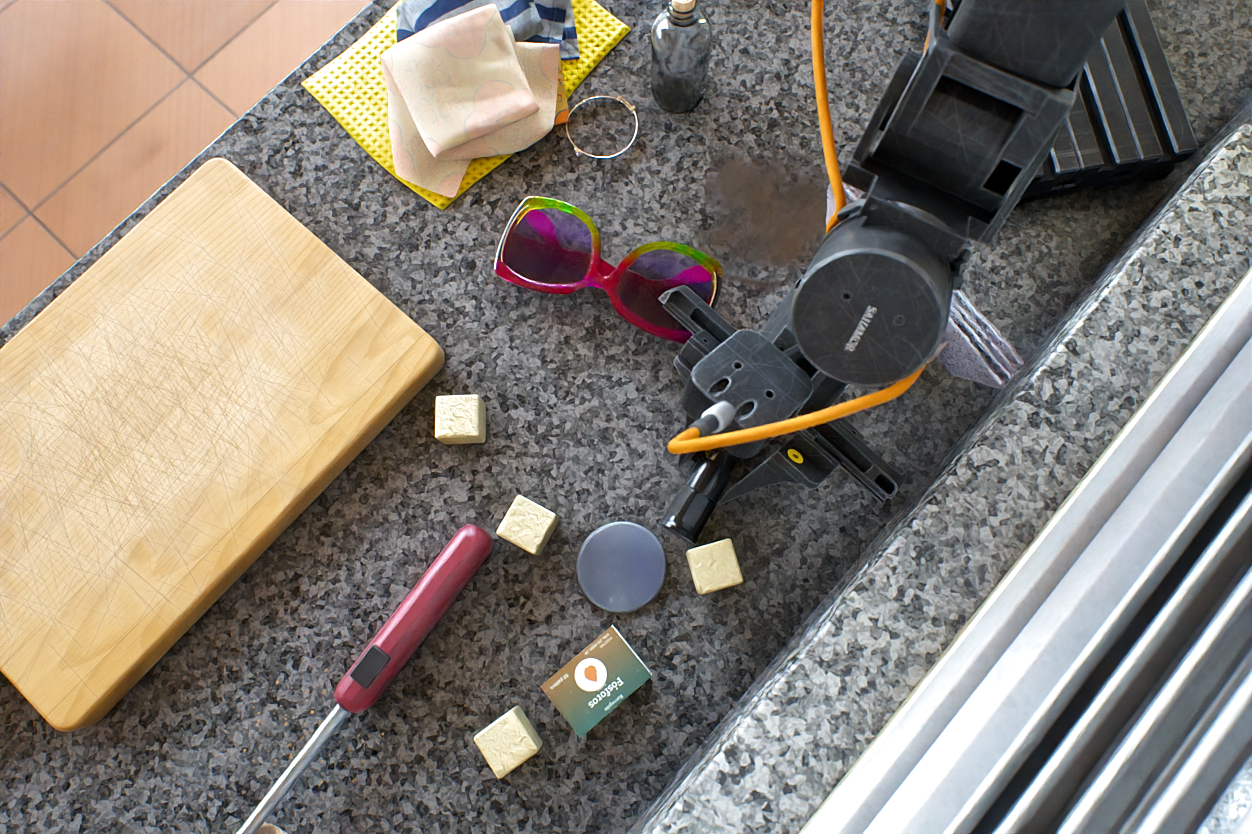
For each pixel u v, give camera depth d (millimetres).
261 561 514
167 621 485
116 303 532
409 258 560
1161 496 354
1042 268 553
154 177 1573
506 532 493
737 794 387
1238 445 359
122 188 1569
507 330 548
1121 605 316
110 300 532
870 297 328
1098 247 556
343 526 519
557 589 508
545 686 480
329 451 508
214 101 1610
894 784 362
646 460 526
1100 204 564
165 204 548
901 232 340
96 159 1583
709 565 487
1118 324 438
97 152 1587
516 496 522
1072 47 302
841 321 337
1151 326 438
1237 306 427
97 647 482
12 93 1619
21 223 1554
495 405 536
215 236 542
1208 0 600
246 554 496
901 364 337
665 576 506
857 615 405
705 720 490
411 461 528
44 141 1594
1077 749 291
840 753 390
